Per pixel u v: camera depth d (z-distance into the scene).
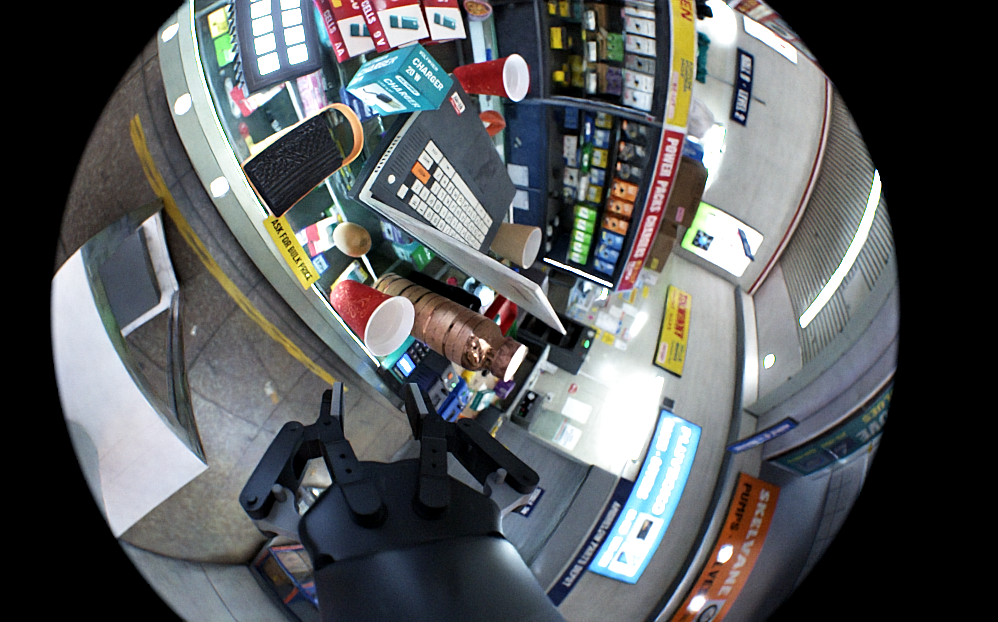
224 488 0.848
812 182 1.267
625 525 2.147
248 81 0.104
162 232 0.374
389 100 0.226
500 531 0.080
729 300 3.843
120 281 0.220
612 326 3.949
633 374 3.411
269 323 1.012
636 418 3.020
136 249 0.259
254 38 0.075
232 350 0.861
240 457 0.969
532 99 1.145
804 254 1.892
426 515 0.080
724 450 2.338
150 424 0.120
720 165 2.800
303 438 0.103
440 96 0.220
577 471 2.384
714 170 2.762
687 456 2.456
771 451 1.781
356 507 0.069
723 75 1.529
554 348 3.355
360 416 1.885
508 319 0.989
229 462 0.895
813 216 1.497
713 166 2.750
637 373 3.408
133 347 0.370
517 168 1.624
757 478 1.767
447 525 0.078
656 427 2.839
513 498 0.102
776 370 2.280
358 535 0.064
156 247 0.364
